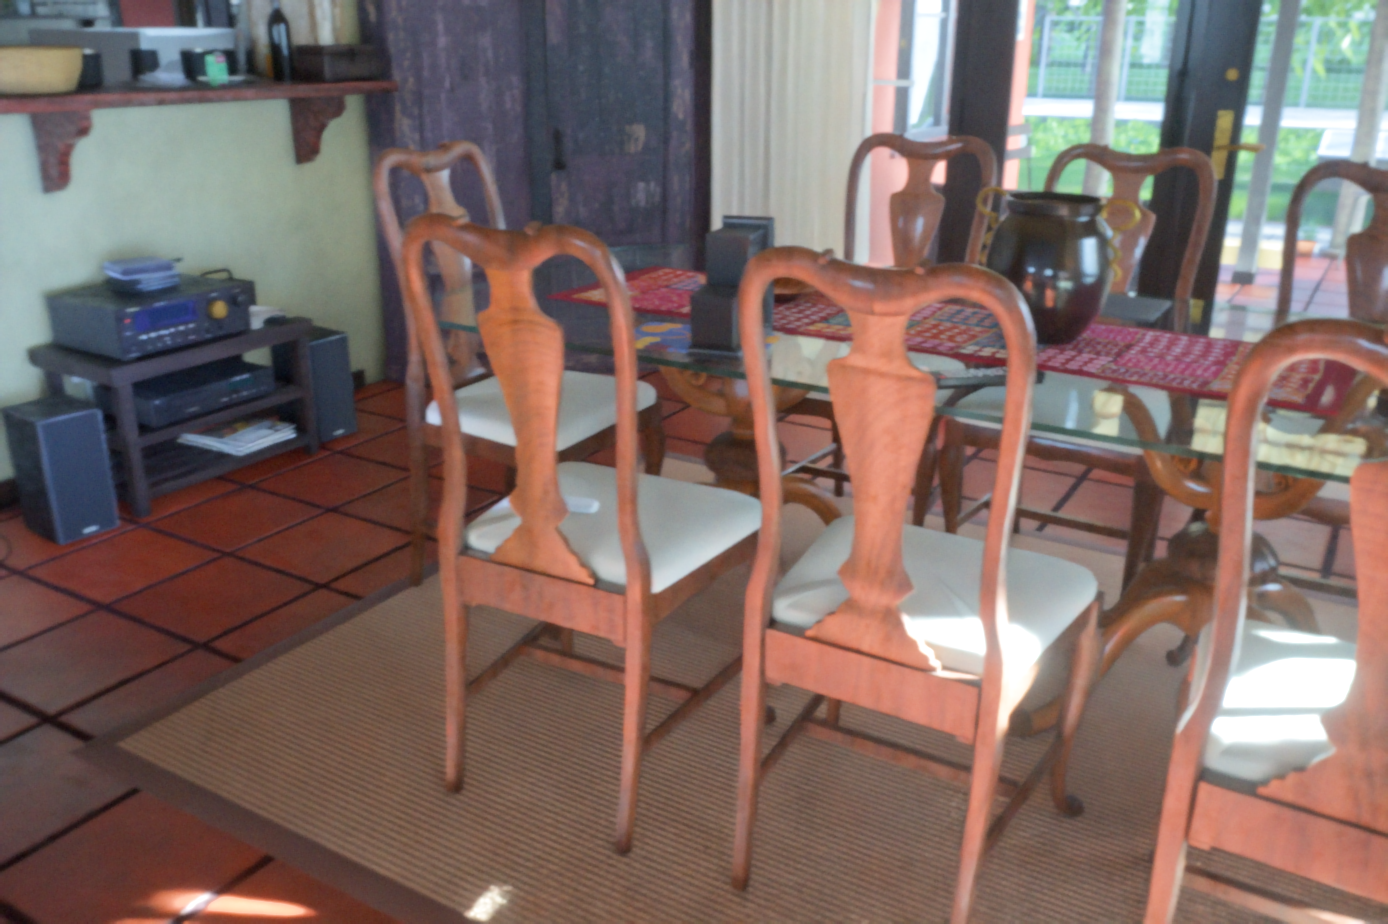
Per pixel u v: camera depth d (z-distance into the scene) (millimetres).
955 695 1665
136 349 3244
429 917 1864
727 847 2030
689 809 2127
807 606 1805
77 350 3356
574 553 1935
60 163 3318
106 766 2237
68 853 2010
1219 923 1867
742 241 2215
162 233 3743
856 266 1485
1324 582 2610
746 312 1594
